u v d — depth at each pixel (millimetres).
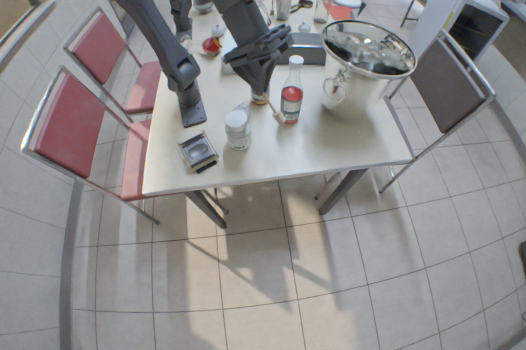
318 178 1327
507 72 1349
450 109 656
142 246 1163
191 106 592
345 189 853
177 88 503
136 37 2086
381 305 1016
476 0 941
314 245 1163
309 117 583
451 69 624
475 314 937
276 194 1288
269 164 524
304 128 567
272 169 519
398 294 1034
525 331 792
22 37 749
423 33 1468
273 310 1028
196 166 501
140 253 1146
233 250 1158
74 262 1107
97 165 1392
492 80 1538
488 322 903
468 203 1233
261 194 1289
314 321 1000
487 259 1068
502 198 1237
